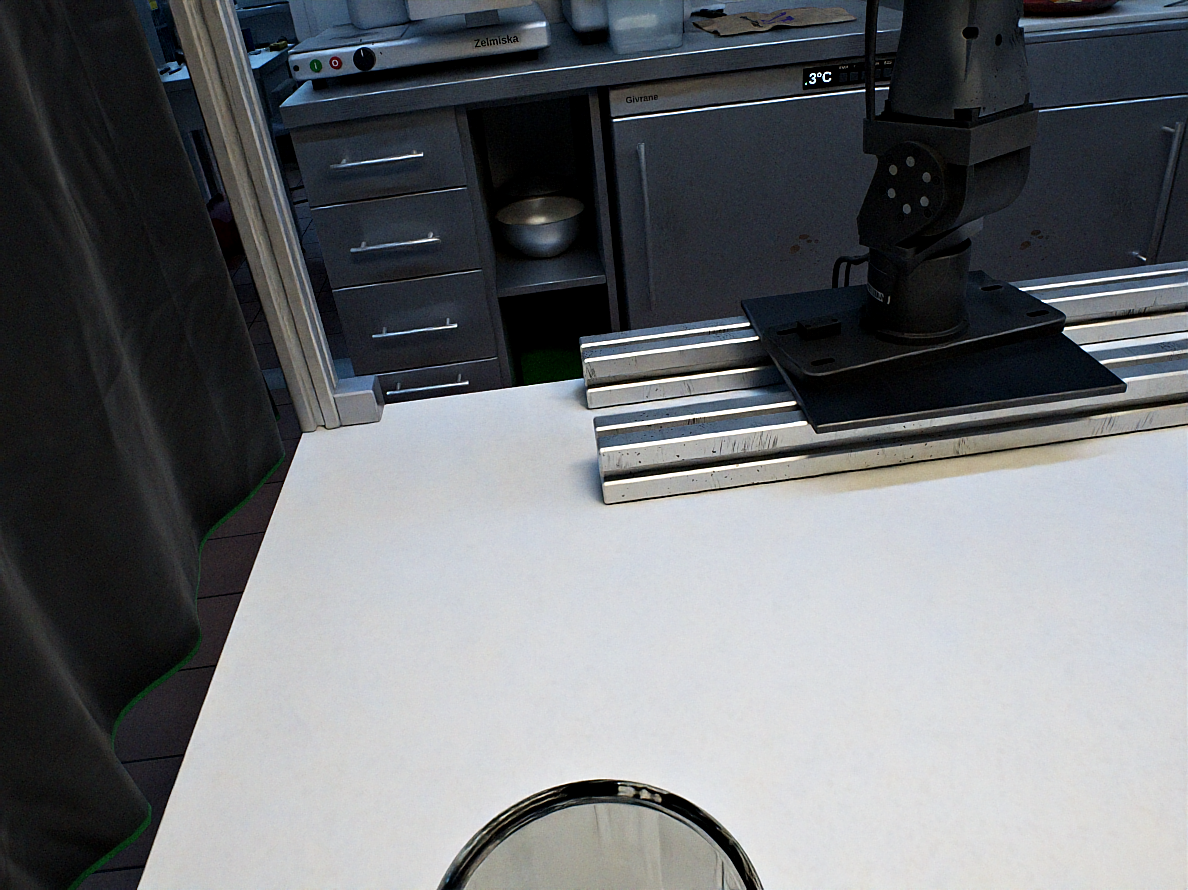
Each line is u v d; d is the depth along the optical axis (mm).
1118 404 531
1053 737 358
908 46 465
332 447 623
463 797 365
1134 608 413
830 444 529
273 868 345
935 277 522
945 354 542
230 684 435
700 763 368
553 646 435
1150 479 495
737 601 448
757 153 1643
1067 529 467
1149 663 385
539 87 1526
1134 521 466
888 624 423
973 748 359
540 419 626
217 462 545
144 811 366
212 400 537
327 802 370
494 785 369
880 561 462
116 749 1457
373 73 1577
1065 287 636
